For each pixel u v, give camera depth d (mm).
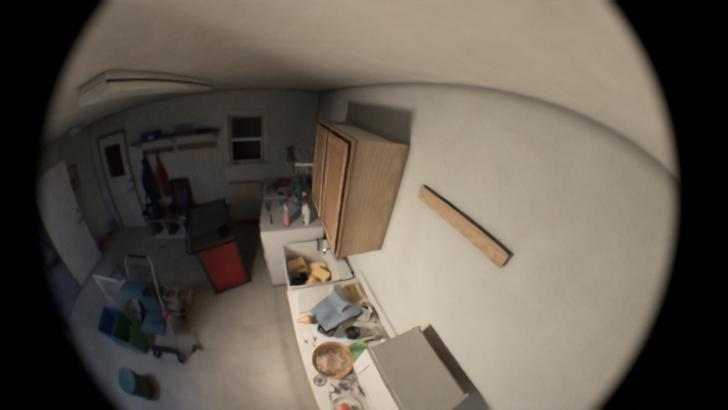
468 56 280
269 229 1801
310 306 1196
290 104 2522
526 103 343
